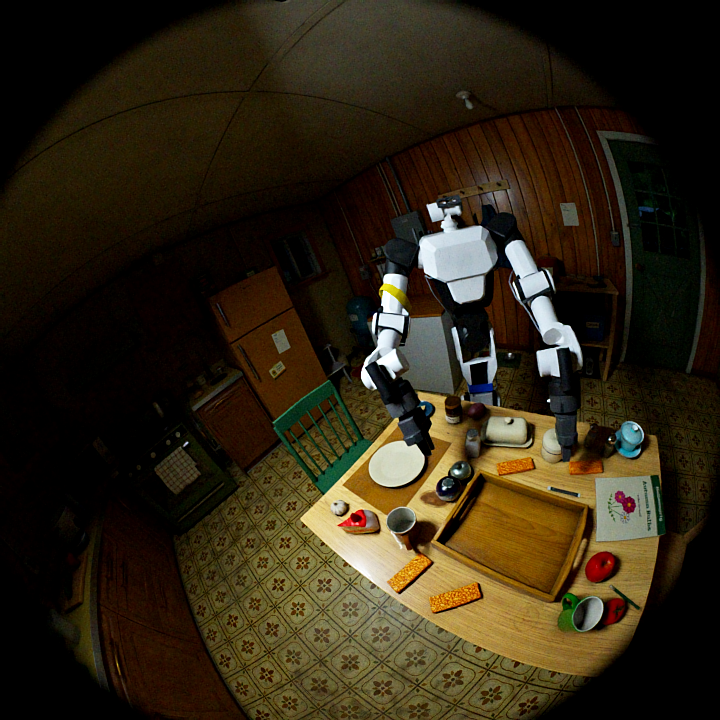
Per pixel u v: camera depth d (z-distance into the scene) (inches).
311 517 28.62
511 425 25.43
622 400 39.50
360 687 17.61
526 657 5.38
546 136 28.98
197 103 15.53
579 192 34.01
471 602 12.93
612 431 17.17
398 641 25.46
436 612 13.50
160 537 53.59
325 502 30.16
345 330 138.07
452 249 25.90
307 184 80.40
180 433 63.93
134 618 17.07
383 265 108.82
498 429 26.07
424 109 35.51
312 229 114.26
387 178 80.17
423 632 25.61
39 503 21.37
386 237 101.01
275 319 81.02
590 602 5.26
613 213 28.10
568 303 56.79
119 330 63.98
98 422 60.05
